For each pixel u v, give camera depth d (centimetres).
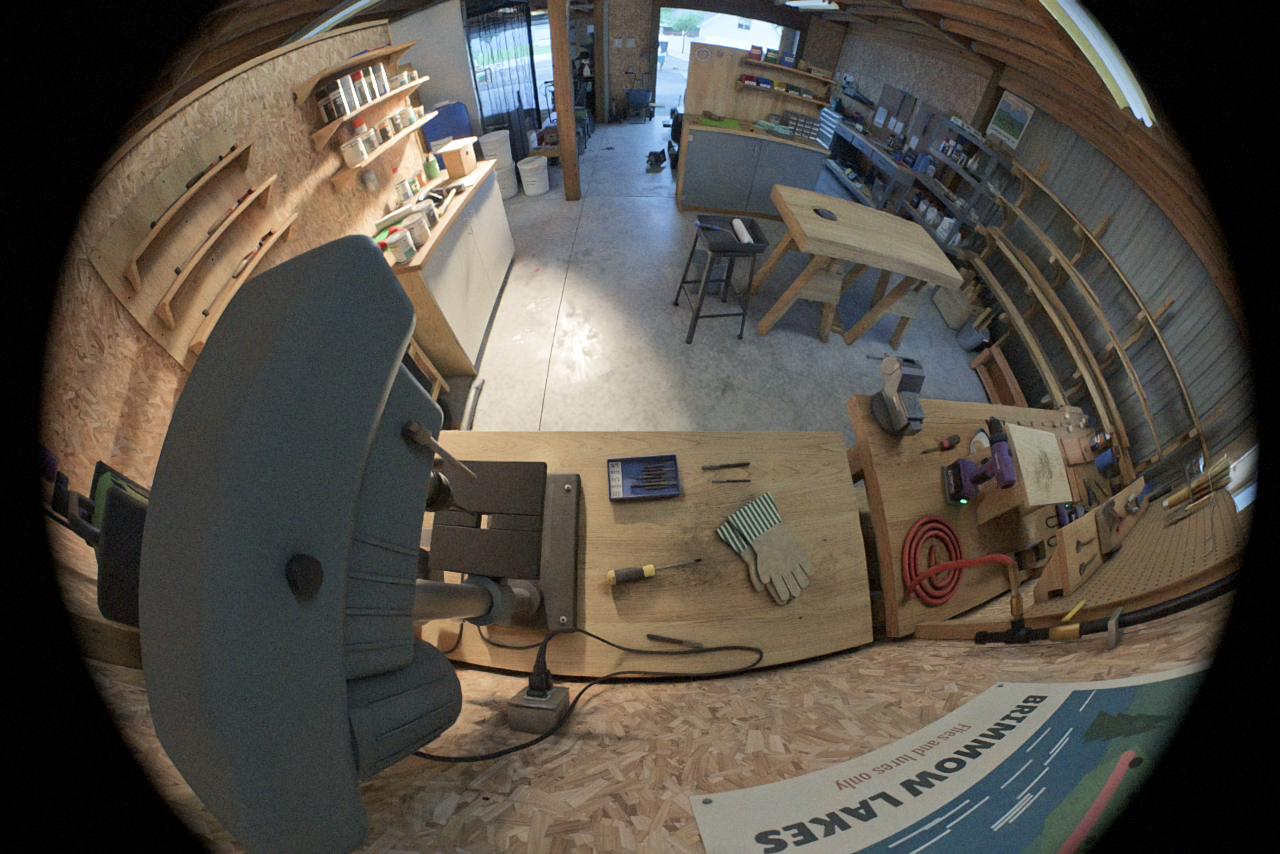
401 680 18.6
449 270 146.9
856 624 68.6
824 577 74.2
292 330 10.0
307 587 9.1
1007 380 186.2
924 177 224.5
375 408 16.3
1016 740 10.2
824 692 45.1
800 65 156.9
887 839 8.1
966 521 75.1
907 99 216.9
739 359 208.2
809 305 235.8
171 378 34.6
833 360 213.0
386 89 81.0
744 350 211.6
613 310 222.1
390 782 14.6
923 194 259.1
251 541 7.1
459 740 28.0
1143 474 62.8
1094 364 99.8
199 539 5.2
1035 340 156.1
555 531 74.2
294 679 7.0
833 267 158.3
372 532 18.5
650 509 80.9
